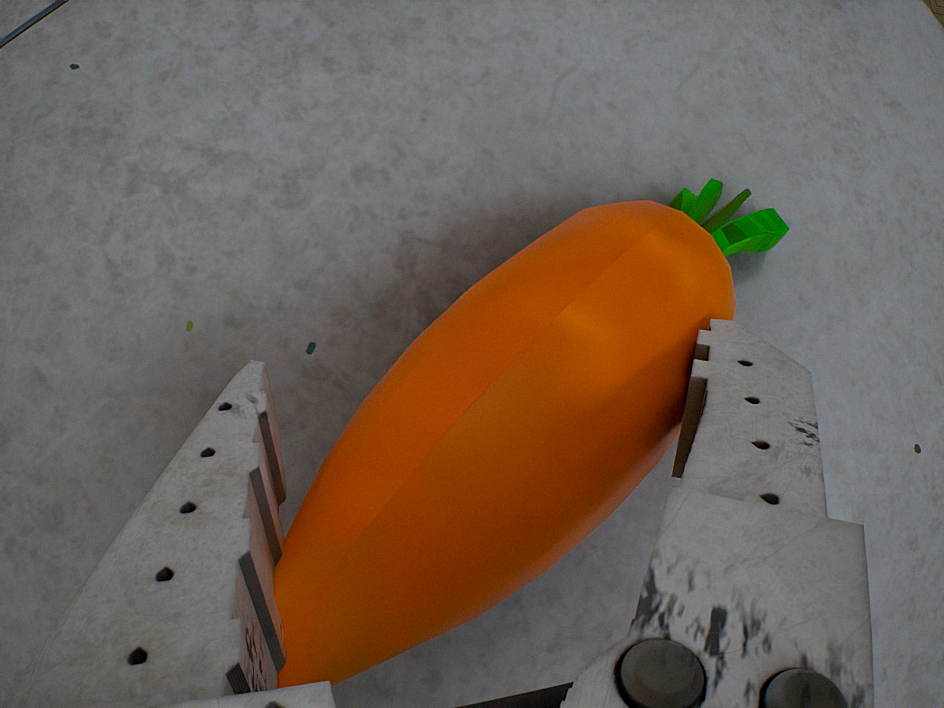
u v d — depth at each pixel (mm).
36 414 130
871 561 158
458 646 140
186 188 139
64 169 135
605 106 157
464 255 148
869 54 172
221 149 141
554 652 144
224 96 142
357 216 145
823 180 165
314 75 146
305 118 145
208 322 138
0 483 128
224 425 91
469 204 149
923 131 173
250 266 140
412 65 150
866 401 161
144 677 58
